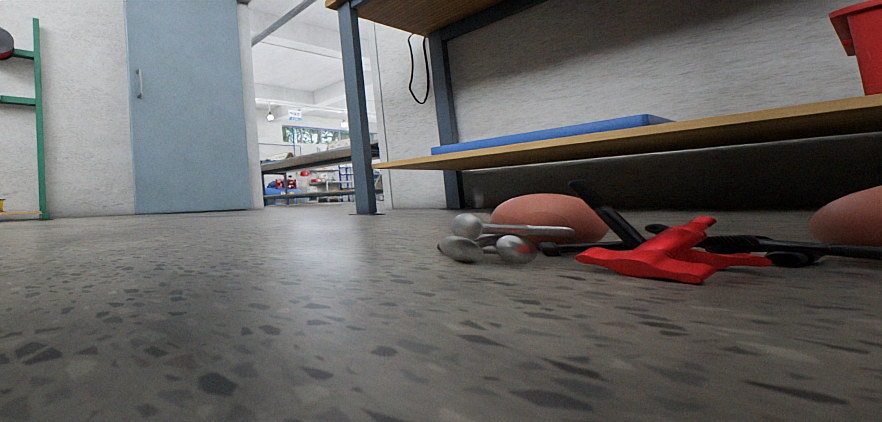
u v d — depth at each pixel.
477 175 1.129
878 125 0.521
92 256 0.308
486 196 1.109
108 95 2.141
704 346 0.091
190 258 0.276
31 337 0.115
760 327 0.102
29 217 1.892
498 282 0.166
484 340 0.100
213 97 2.181
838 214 0.173
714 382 0.074
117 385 0.082
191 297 0.158
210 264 0.245
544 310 0.124
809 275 0.158
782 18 0.671
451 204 1.148
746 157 0.709
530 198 0.249
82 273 0.228
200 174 2.088
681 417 0.063
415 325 0.114
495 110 1.082
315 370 0.086
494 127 1.085
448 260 0.228
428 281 0.173
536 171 0.999
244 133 2.273
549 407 0.068
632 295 0.138
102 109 2.118
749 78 0.703
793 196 0.667
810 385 0.072
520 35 1.022
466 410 0.068
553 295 0.141
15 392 0.080
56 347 0.106
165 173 1.979
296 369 0.087
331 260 0.244
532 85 1.002
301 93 7.679
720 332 0.100
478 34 1.116
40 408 0.073
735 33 0.716
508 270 0.191
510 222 0.250
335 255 0.265
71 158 2.014
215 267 0.232
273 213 1.394
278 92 7.393
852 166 0.619
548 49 0.969
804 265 0.178
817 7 0.642
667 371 0.079
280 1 4.267
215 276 0.203
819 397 0.068
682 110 0.776
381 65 1.418
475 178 1.135
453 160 0.806
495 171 1.086
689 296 0.134
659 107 0.804
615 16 0.859
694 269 0.152
